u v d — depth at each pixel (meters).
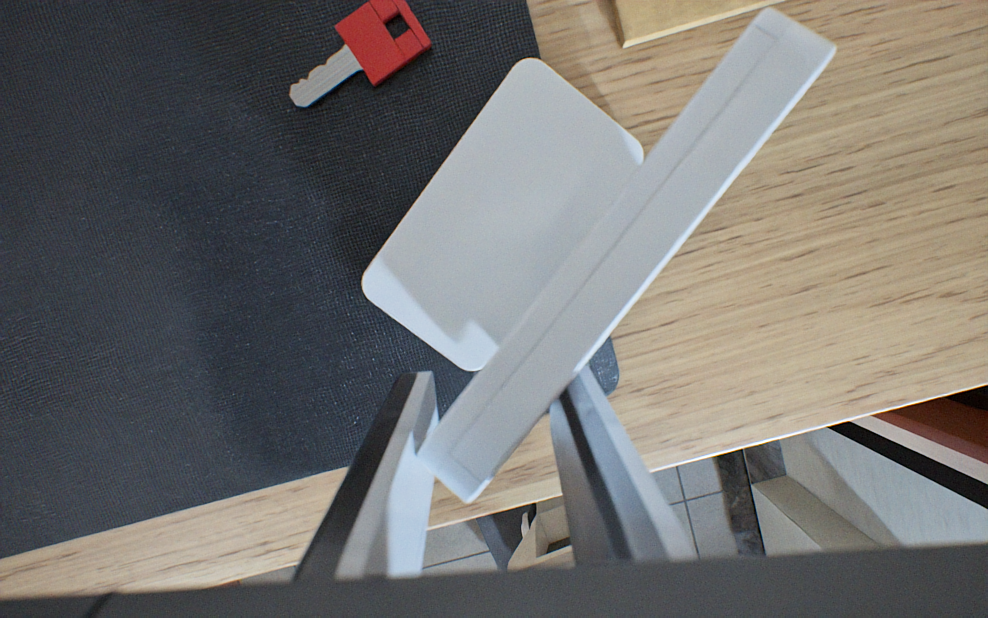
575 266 0.067
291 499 0.157
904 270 0.147
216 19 0.136
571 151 0.137
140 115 0.139
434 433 0.070
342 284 0.146
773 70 0.062
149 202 0.142
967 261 0.147
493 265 0.141
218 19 0.136
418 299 0.143
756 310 0.149
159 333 0.148
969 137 0.142
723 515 1.174
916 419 0.486
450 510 0.157
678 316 0.149
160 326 0.147
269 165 0.141
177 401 0.151
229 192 0.142
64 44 0.136
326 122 0.139
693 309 0.149
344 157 0.141
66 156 0.141
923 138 0.142
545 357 0.067
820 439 0.793
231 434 0.152
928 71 0.139
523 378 0.068
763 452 1.025
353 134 0.140
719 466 1.156
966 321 0.149
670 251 0.064
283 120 0.139
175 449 0.153
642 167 0.065
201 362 0.149
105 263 0.145
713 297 0.148
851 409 0.153
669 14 0.133
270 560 0.160
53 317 0.147
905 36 0.138
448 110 0.139
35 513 0.156
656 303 0.148
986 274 0.147
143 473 0.154
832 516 0.798
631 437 0.154
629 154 0.137
